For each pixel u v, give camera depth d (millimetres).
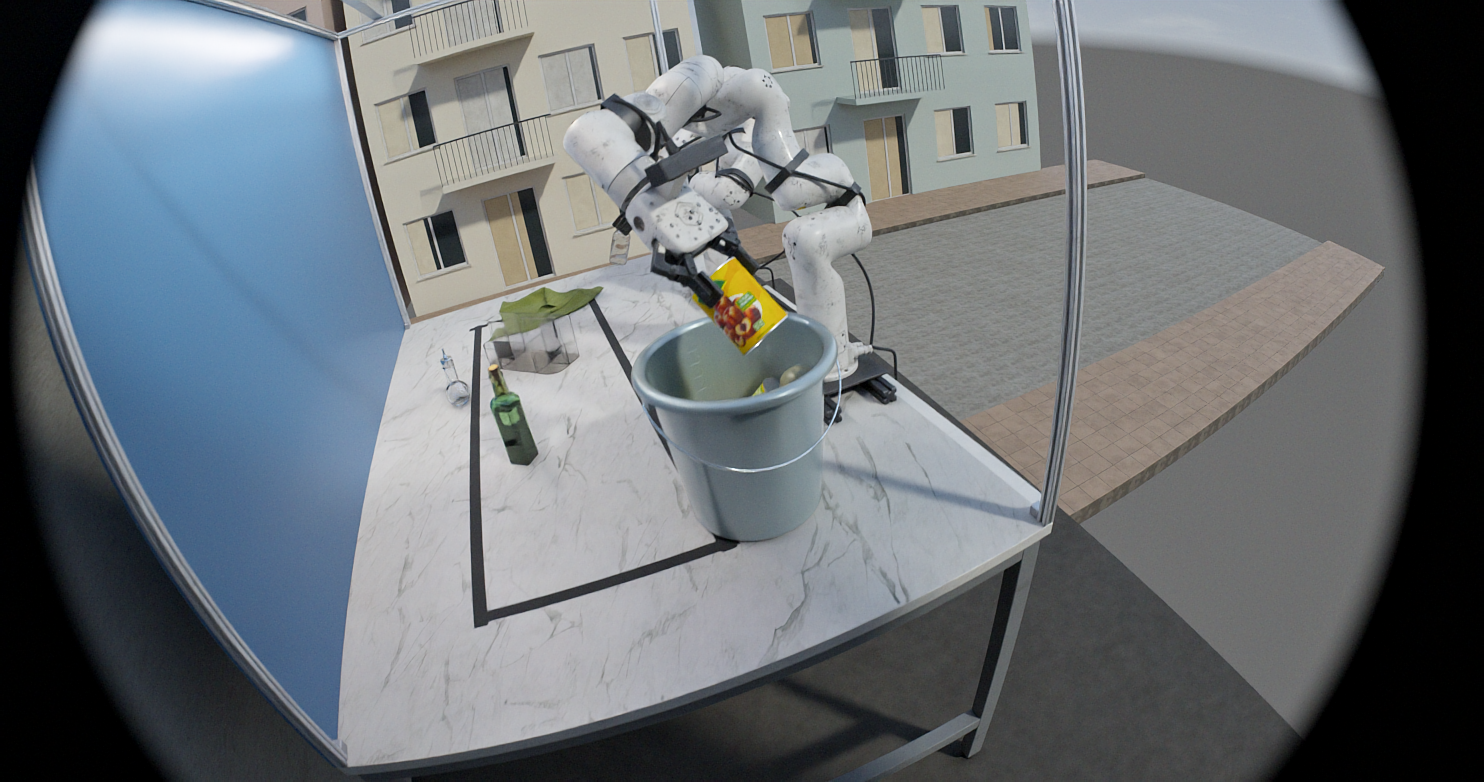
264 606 620
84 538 500
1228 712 984
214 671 714
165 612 646
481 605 890
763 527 926
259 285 905
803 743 1334
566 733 680
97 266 418
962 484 978
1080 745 1109
